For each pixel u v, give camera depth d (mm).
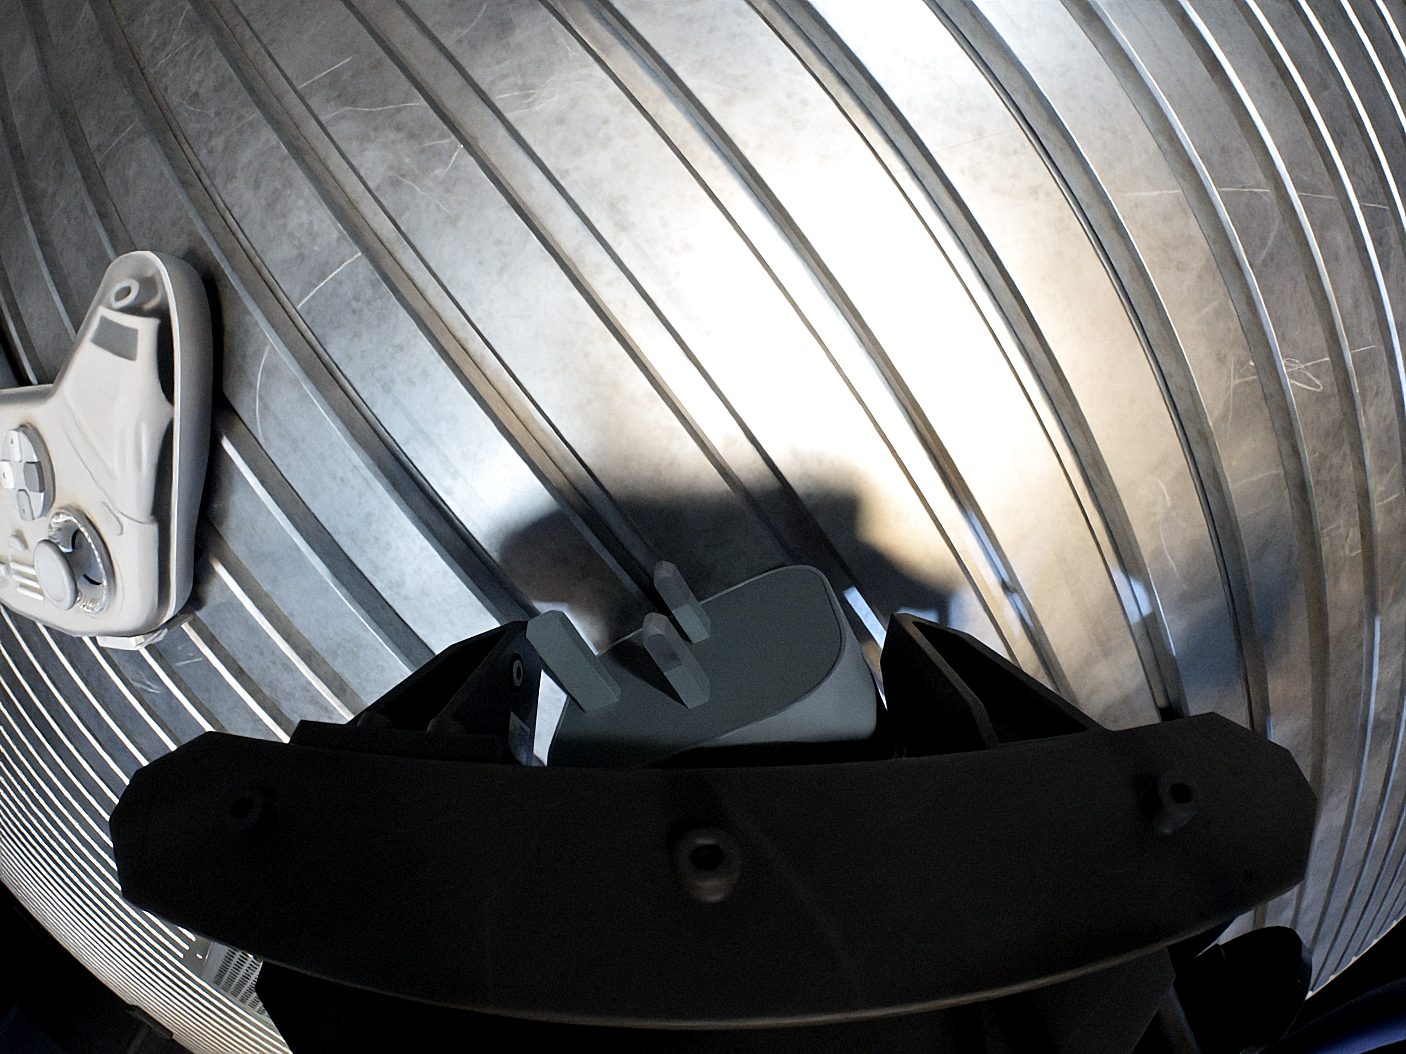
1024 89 102
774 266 126
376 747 52
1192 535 130
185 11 90
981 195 108
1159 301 112
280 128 107
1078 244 109
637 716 109
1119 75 101
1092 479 135
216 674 158
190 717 166
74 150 104
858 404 124
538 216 124
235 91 101
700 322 120
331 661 152
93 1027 734
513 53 101
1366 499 125
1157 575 134
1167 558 132
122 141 103
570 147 108
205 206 117
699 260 116
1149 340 124
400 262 128
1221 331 112
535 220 119
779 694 94
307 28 96
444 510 148
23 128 95
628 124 106
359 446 132
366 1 104
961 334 118
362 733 53
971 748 74
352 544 139
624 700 117
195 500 125
